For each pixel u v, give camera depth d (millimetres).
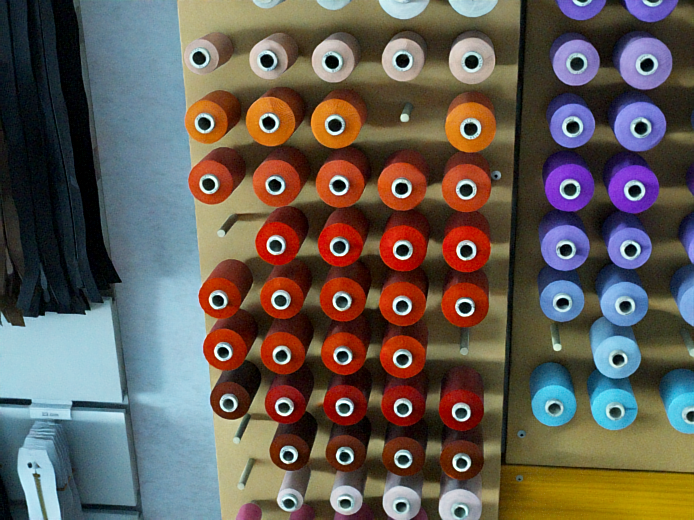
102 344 940
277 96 759
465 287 795
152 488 1022
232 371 874
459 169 761
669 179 826
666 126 809
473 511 875
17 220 862
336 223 786
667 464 931
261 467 952
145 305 940
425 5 711
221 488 966
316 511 966
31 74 810
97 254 886
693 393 836
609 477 941
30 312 908
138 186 894
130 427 988
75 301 910
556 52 738
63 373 956
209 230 861
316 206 843
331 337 828
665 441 922
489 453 921
